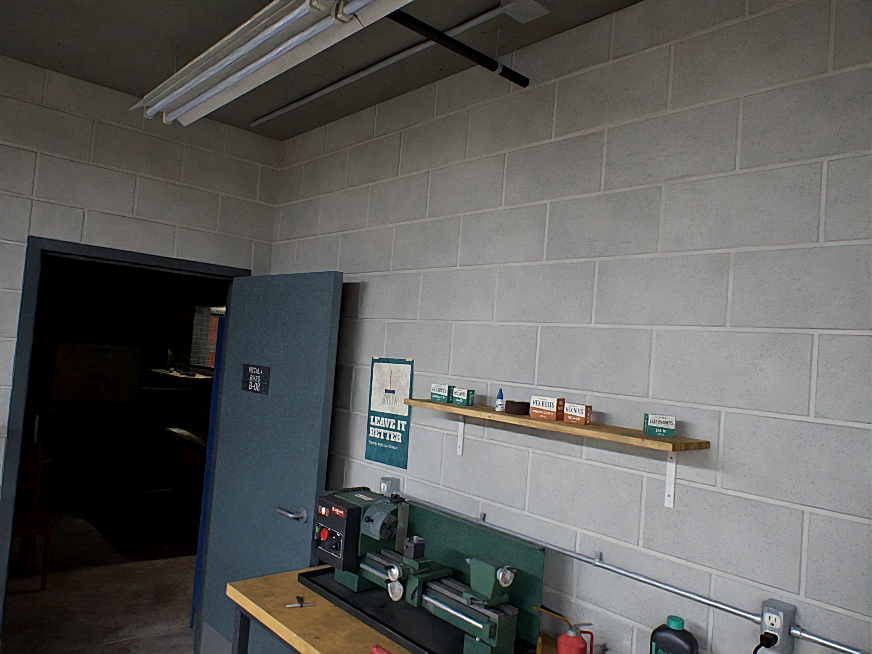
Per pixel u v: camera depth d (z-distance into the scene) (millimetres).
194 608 3744
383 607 2059
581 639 1715
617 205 1910
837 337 1452
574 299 1995
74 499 6314
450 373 2383
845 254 1454
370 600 2107
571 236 2024
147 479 7399
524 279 2152
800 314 1513
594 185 1977
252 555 2961
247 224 3410
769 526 1522
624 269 1873
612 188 1929
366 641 1818
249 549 2985
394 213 2717
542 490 2021
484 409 2062
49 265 7899
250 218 3421
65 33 2428
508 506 2122
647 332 1801
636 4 1922
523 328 2137
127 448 8546
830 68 1515
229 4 2121
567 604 1916
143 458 8582
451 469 2329
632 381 1822
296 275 2898
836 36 1508
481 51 2309
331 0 1592
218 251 3307
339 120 3108
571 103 2071
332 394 2689
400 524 2514
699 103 1751
